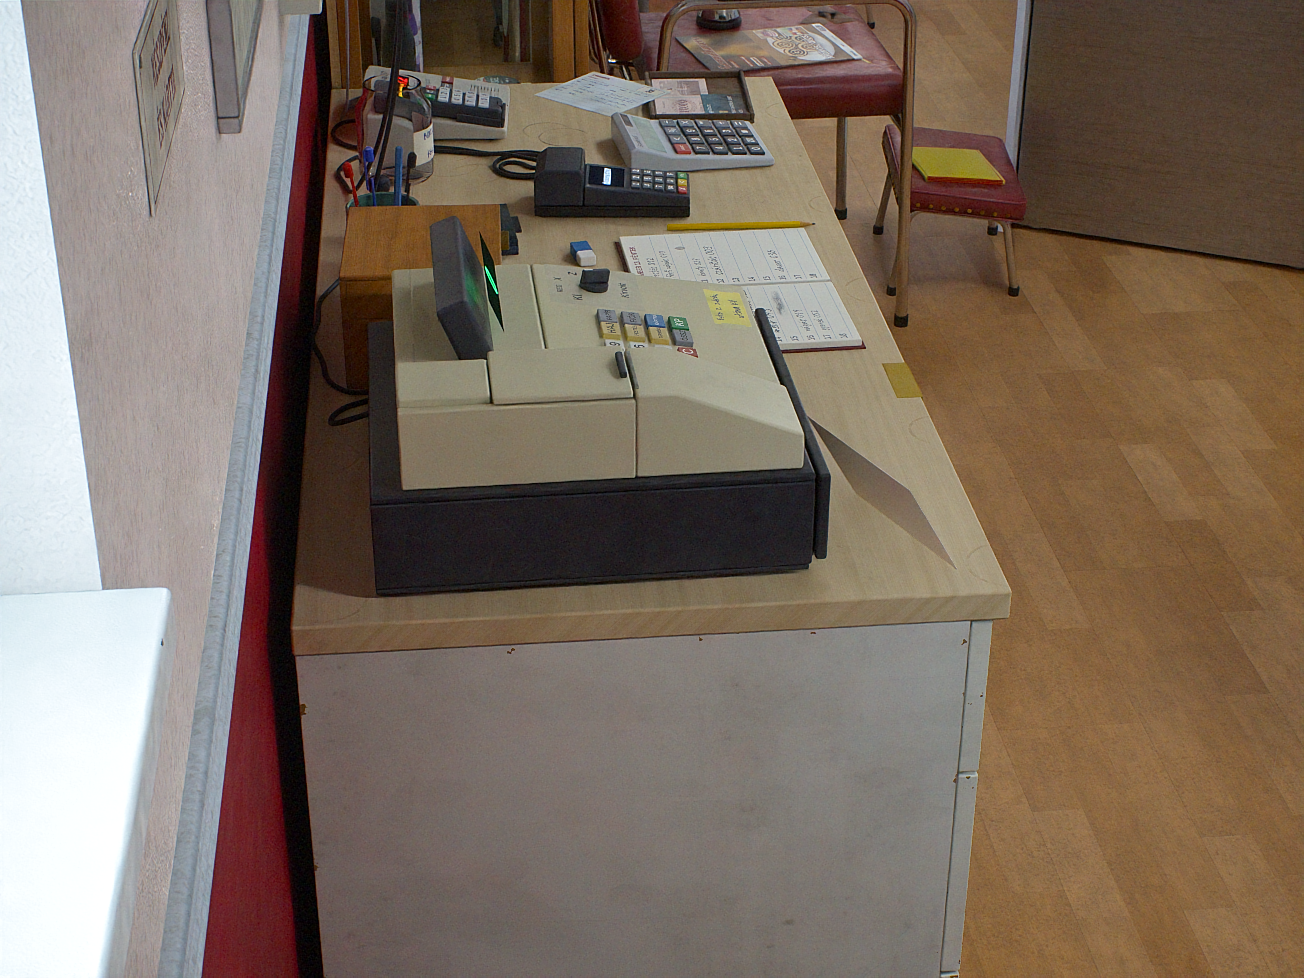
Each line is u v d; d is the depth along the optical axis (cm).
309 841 211.0
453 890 186.4
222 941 133.3
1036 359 389.7
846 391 208.5
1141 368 386.6
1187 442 362.2
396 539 172.7
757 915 191.2
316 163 279.1
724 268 231.7
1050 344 395.1
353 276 202.3
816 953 194.0
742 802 185.0
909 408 205.4
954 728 183.5
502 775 181.1
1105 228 434.6
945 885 191.7
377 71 277.7
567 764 181.2
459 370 173.0
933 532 177.0
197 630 127.7
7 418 89.6
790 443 173.5
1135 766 283.7
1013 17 568.1
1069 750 286.7
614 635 175.3
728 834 186.5
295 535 211.0
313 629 172.2
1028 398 376.2
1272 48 405.9
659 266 232.1
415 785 180.7
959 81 523.2
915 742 183.8
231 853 140.6
